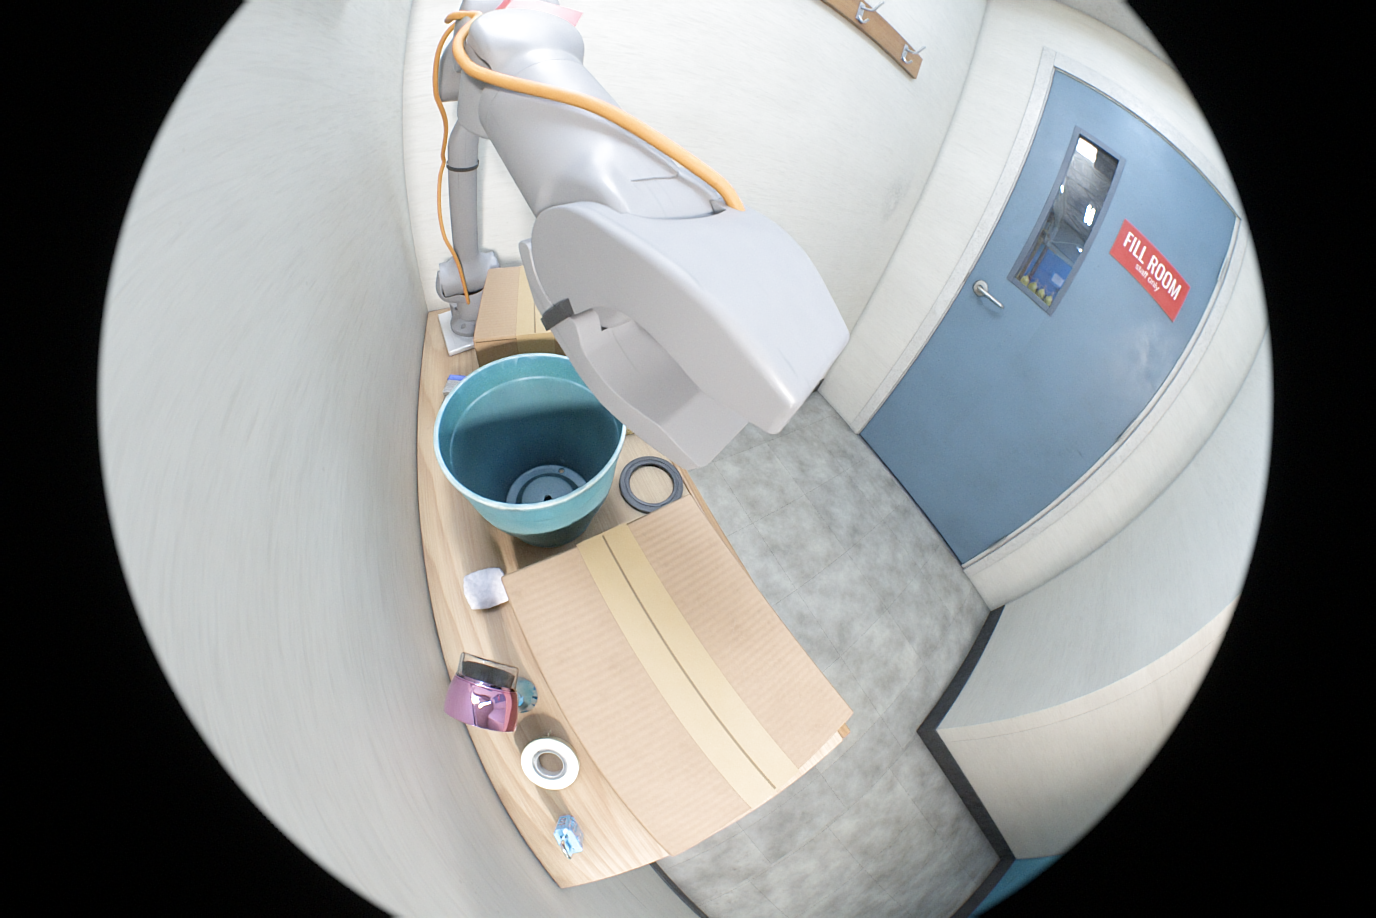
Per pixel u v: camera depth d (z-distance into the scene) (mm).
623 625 225
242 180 51
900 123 802
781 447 1567
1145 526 381
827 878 278
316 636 85
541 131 108
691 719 182
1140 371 466
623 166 110
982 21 467
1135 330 465
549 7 115
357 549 173
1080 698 223
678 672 207
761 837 441
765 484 1399
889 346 1478
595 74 450
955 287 1115
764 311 98
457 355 539
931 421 1354
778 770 155
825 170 849
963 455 1224
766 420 103
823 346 112
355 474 205
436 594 282
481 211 541
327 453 166
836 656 918
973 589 1148
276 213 95
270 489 91
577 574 246
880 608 1064
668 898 197
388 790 55
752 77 565
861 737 697
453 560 316
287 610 72
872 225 1127
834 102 679
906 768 582
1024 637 673
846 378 1747
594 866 112
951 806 395
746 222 125
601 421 374
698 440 145
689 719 181
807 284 120
